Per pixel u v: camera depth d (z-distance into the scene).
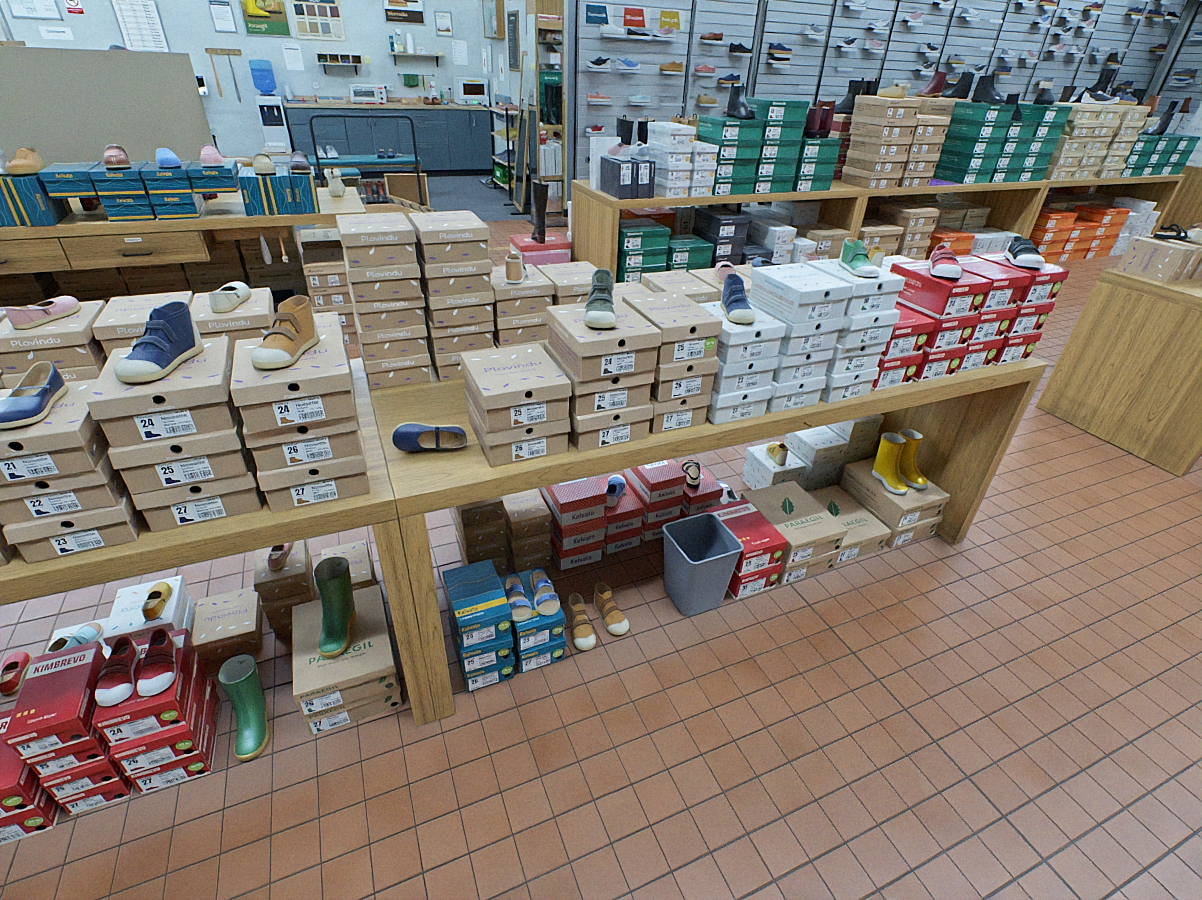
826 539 2.178
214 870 1.394
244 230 3.342
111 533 1.122
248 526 1.198
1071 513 2.672
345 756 1.629
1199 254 2.909
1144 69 9.534
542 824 1.506
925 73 7.843
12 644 1.881
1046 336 4.474
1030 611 2.172
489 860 1.434
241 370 1.126
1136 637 2.090
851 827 1.530
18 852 1.408
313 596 1.911
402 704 1.764
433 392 1.692
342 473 1.244
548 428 1.402
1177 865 1.487
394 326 1.629
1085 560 2.417
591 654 1.938
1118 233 6.450
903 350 1.766
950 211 5.854
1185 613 2.195
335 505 1.263
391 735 1.684
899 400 1.815
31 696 1.374
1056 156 5.556
